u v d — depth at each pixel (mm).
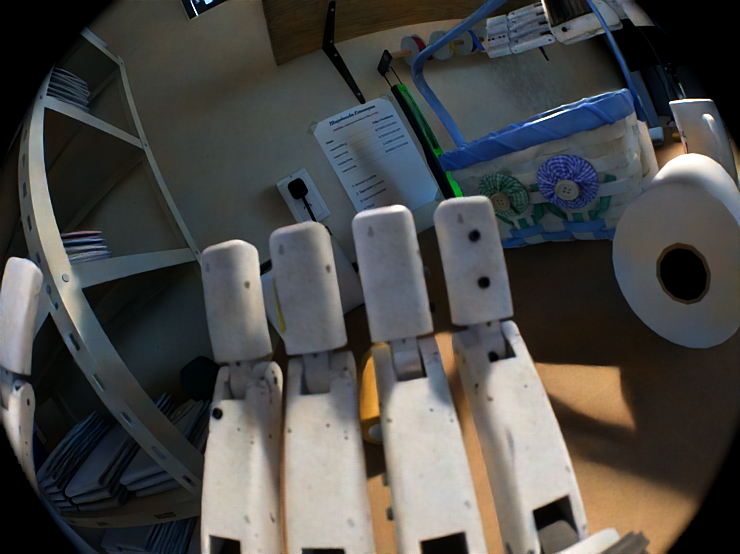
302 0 296
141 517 214
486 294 54
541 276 186
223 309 56
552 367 110
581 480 58
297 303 55
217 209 533
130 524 213
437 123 588
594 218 151
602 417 72
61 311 149
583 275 154
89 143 282
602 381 85
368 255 55
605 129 102
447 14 482
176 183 496
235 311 56
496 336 56
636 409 64
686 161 52
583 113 104
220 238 549
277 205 561
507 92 599
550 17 135
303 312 55
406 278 55
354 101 539
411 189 610
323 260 56
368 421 111
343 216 596
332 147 554
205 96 461
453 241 56
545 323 139
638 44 383
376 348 60
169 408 492
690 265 52
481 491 77
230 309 56
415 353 56
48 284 140
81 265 190
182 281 548
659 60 309
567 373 101
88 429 401
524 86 604
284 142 532
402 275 55
